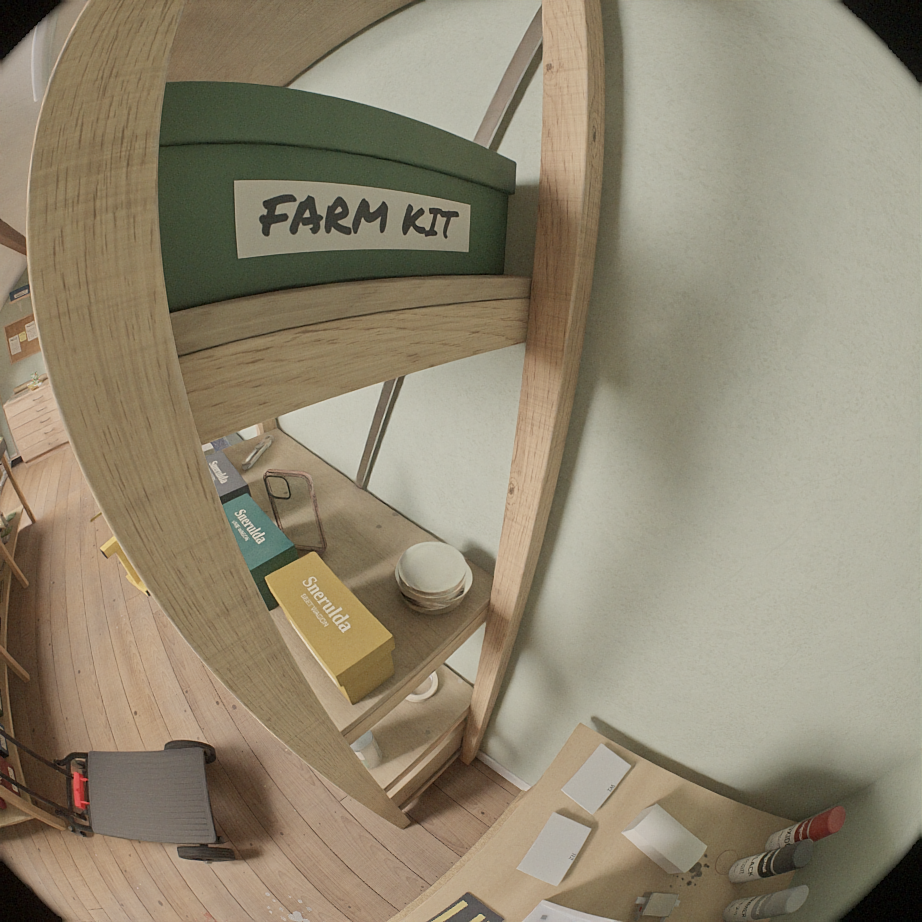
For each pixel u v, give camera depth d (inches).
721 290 9.47
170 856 19.59
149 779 24.65
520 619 22.18
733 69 4.94
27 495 78.95
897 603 6.67
